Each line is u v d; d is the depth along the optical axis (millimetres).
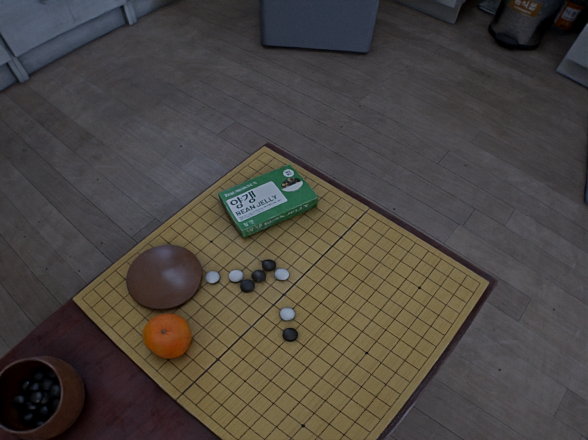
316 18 1181
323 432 457
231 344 517
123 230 903
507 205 969
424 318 541
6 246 870
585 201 978
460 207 961
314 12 1161
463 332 547
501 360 753
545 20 1266
